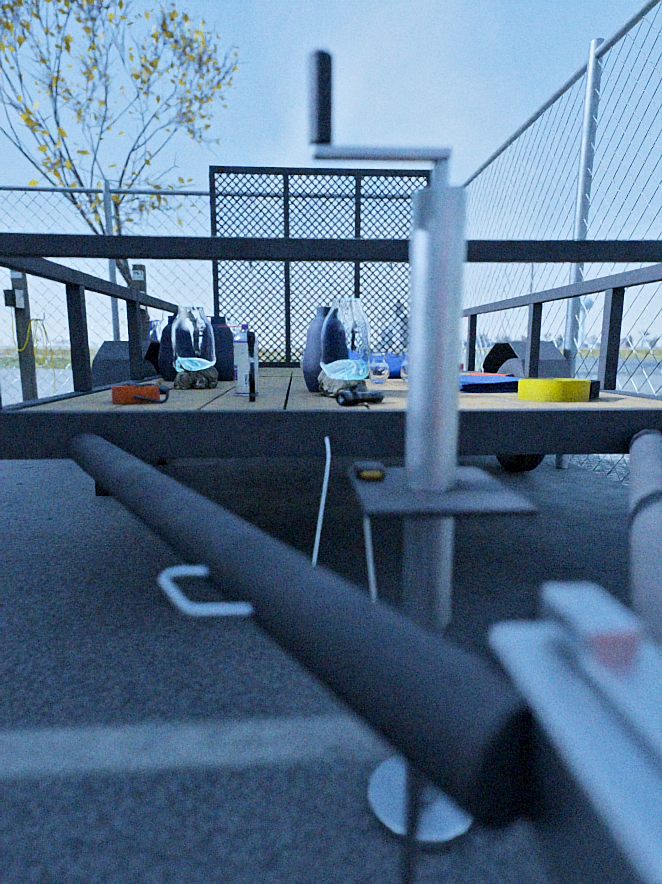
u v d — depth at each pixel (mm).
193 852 671
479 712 271
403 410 1141
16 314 4544
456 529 1834
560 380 1404
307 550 1642
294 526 1861
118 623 1213
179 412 1113
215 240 1061
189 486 2393
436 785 282
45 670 1042
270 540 495
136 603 1306
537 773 266
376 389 1771
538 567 1522
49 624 1212
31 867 656
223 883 634
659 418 1167
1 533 1798
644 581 443
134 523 1894
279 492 2295
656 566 457
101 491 2236
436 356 611
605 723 248
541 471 2692
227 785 770
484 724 266
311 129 585
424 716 286
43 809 735
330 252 1076
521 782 280
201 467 2769
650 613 387
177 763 810
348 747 840
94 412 1104
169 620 1225
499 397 1491
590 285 1754
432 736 280
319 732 872
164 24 15787
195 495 645
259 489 2343
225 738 860
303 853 669
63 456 1115
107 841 687
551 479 2531
